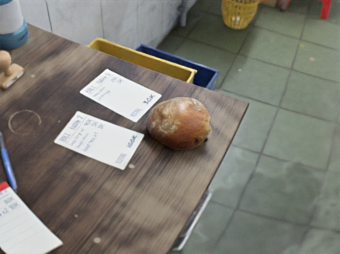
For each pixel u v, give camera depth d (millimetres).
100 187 455
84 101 604
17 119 551
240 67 1764
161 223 408
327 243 897
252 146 1342
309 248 892
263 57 1836
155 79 663
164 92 635
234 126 571
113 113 585
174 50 1859
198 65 1433
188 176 482
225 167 1252
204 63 1781
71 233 379
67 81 643
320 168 1223
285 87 1648
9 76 617
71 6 1051
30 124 545
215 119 584
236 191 1152
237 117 588
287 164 1254
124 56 1172
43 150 503
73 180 461
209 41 1937
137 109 595
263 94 1603
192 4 2225
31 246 340
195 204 438
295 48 1908
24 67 665
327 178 1175
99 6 1205
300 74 1725
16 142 508
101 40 1178
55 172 469
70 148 512
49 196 429
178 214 422
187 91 640
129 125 565
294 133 1396
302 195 1116
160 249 369
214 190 1158
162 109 534
